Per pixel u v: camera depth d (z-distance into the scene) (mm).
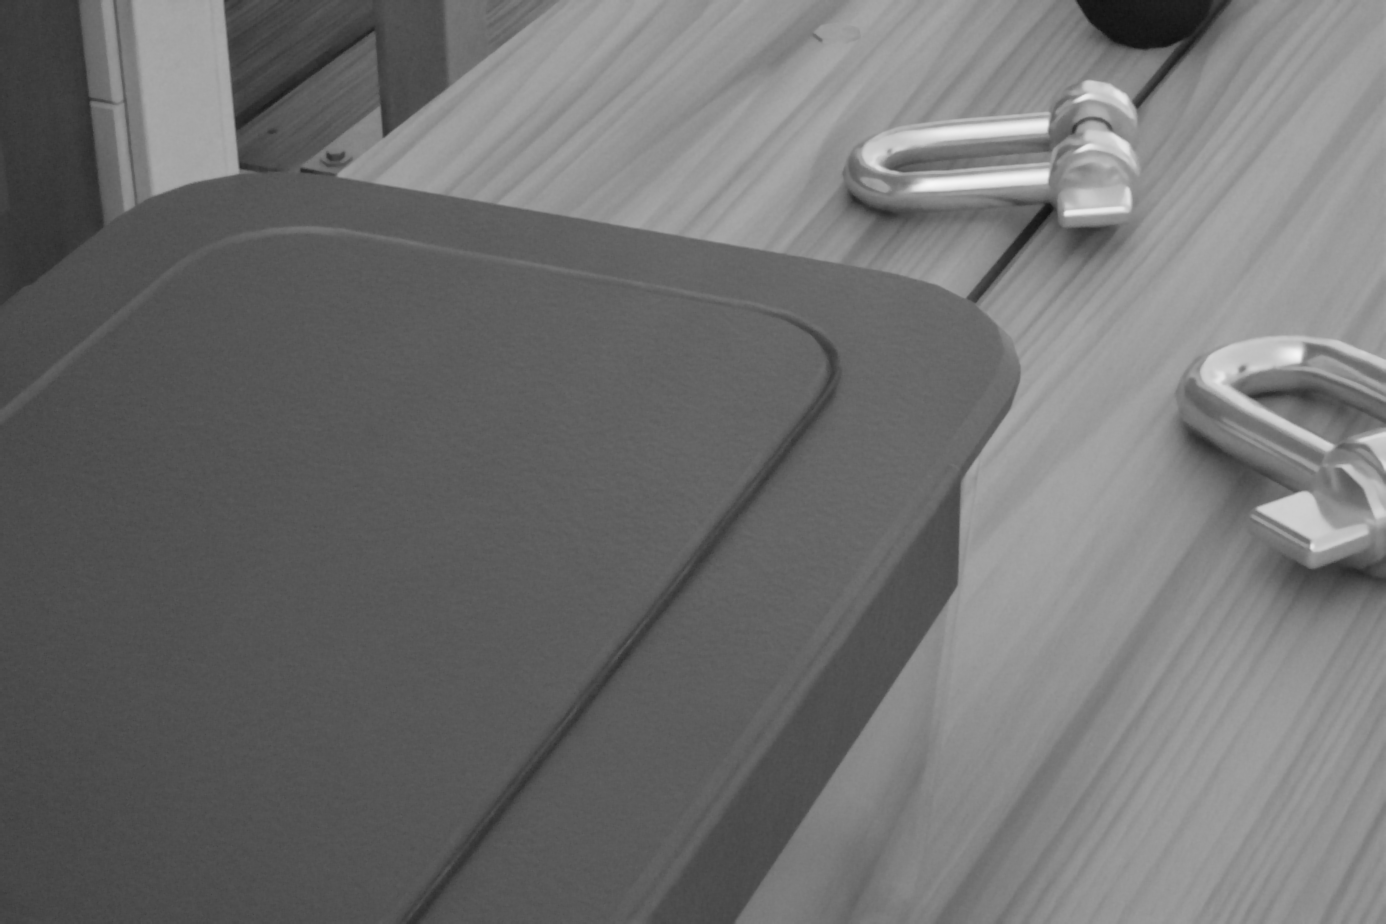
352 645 343
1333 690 476
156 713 332
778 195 621
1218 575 503
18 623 347
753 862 333
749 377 390
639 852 313
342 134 2438
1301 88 660
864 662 355
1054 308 580
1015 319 577
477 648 342
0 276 2090
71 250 2193
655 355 396
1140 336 570
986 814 452
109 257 425
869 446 379
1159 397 552
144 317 407
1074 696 476
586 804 320
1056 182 601
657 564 355
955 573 382
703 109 656
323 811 317
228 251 422
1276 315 576
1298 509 494
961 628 492
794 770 340
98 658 341
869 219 612
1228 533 514
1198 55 675
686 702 335
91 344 403
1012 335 571
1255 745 464
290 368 395
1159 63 678
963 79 666
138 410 387
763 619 348
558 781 324
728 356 395
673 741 329
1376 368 535
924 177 607
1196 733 467
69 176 2173
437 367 394
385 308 408
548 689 335
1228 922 430
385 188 441
